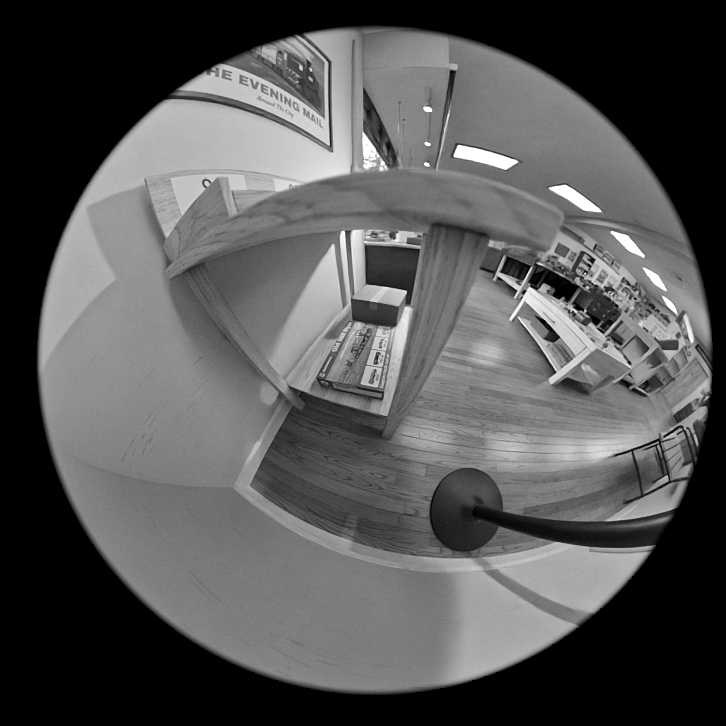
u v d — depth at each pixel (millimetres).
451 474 493
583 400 647
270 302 470
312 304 731
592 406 590
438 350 154
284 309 550
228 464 351
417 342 155
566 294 2217
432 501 428
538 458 472
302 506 410
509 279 2271
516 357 997
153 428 136
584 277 2217
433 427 656
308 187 50
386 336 672
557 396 711
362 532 361
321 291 776
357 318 872
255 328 435
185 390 228
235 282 315
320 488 468
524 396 741
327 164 395
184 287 185
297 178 324
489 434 606
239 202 76
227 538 133
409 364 186
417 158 1237
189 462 215
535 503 331
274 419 590
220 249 88
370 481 498
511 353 1030
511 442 560
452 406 729
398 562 250
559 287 2219
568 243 2007
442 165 1767
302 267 572
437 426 658
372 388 484
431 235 78
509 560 178
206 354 281
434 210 50
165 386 176
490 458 525
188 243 97
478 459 531
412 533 354
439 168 1932
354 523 384
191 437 235
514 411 678
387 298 776
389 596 118
